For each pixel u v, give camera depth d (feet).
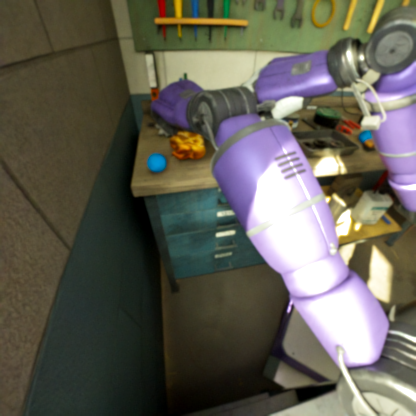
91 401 0.975
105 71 2.026
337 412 0.903
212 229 2.982
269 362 2.924
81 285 1.106
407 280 4.360
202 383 3.053
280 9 2.766
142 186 2.029
